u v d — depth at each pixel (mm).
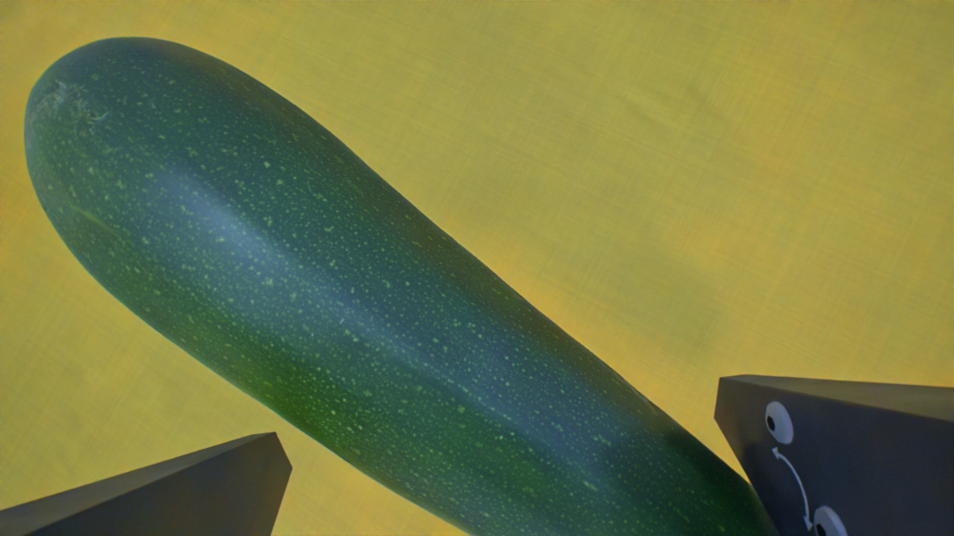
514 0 234
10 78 275
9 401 243
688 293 201
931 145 195
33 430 238
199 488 77
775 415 78
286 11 253
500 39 232
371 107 237
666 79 216
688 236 204
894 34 204
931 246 190
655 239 206
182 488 73
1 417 242
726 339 196
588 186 214
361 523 207
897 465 56
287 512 213
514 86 227
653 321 201
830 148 201
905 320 187
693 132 211
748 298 197
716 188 206
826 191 199
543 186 217
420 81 235
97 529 58
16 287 252
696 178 208
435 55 236
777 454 81
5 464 238
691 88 214
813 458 71
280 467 104
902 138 197
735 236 201
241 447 90
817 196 199
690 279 202
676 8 221
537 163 219
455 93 231
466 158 225
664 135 212
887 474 57
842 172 199
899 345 186
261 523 93
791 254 197
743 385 90
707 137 209
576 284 208
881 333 188
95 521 58
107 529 59
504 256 215
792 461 77
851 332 189
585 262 209
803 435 73
